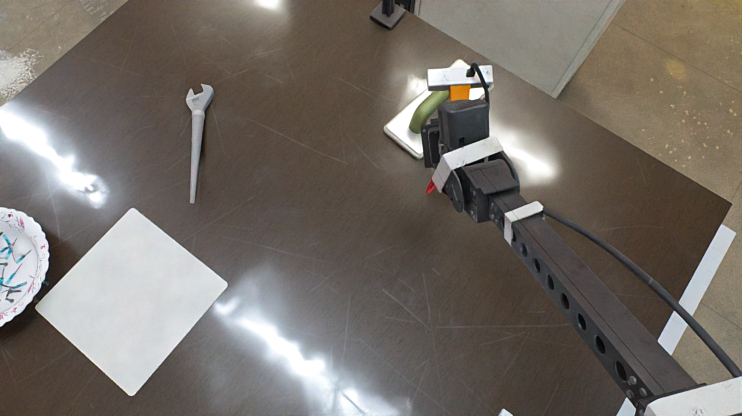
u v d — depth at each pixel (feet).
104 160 3.239
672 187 3.162
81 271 2.975
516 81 3.443
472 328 2.858
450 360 2.797
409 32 3.591
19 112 3.367
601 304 1.352
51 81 3.453
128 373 2.772
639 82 6.633
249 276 2.968
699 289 2.943
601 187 3.163
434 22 5.899
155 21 3.632
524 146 3.266
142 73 3.474
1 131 3.316
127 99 3.401
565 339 2.835
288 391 2.742
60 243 3.043
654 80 6.644
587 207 3.116
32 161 3.238
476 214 1.951
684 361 5.388
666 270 2.974
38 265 2.851
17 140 3.292
